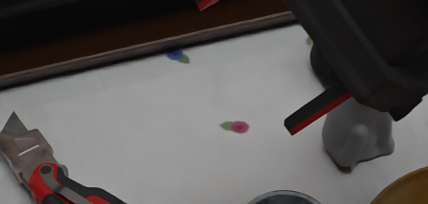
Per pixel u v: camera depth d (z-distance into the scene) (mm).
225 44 771
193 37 757
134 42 765
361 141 667
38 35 759
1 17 725
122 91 741
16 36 752
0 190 684
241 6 788
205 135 712
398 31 437
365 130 664
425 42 433
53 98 738
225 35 769
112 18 770
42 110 731
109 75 752
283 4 788
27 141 694
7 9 726
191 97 736
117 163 697
